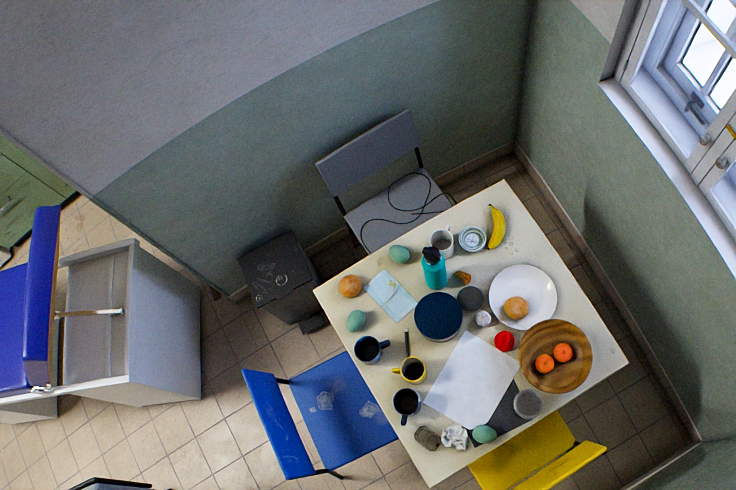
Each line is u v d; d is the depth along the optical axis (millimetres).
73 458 2641
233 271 2384
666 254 1895
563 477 1739
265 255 2253
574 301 1872
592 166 2031
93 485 1719
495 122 2346
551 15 1583
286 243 2254
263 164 1810
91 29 913
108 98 1138
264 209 2079
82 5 837
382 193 2224
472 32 1666
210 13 1084
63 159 1218
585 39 1513
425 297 1813
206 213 1881
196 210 1828
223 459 2614
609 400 2581
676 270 1891
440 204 2212
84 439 2647
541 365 1806
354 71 1595
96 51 980
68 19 846
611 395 2582
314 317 2599
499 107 2236
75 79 1012
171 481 2614
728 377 1930
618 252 2269
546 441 2125
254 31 1223
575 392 1848
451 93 1976
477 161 2614
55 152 1176
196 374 2583
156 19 1005
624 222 2062
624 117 1615
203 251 2097
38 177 2366
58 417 2662
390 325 1884
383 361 1875
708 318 1855
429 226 1908
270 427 1797
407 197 2219
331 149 1948
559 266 1883
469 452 1843
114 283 2030
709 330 1892
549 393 1850
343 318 1891
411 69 1724
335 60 1502
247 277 2248
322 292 1901
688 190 1576
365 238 2210
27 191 2392
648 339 2469
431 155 2364
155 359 2186
